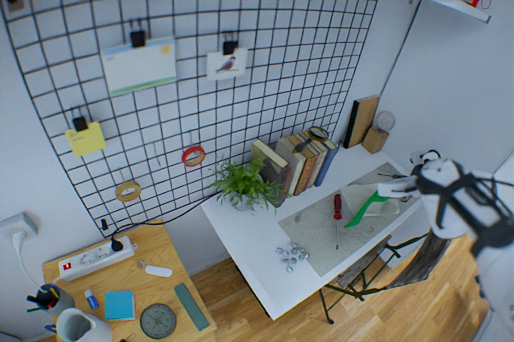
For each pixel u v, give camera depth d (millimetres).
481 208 332
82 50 402
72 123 483
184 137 703
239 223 870
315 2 621
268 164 798
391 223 951
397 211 973
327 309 1320
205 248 1242
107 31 408
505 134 741
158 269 729
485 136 812
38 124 433
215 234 1198
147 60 478
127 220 789
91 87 461
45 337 944
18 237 508
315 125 1042
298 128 988
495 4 608
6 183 453
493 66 703
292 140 896
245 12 543
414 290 1435
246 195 801
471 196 359
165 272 726
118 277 691
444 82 888
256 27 571
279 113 864
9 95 359
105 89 483
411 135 1101
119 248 717
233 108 703
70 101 450
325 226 905
